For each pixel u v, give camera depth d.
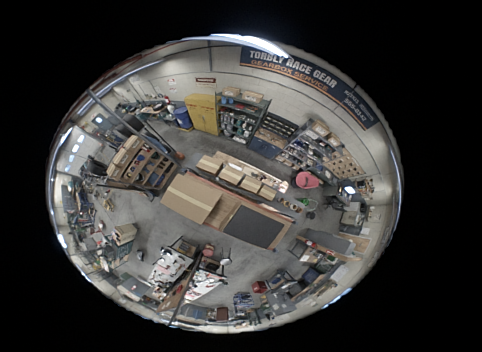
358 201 2.043
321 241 1.810
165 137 3.344
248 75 0.912
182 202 0.844
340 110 0.619
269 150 2.667
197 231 2.698
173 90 1.792
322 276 1.325
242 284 2.212
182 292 0.766
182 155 2.930
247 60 0.508
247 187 1.094
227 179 1.089
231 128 2.641
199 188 0.870
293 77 0.578
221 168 1.256
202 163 1.103
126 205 2.795
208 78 1.215
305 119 1.399
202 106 1.961
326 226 2.655
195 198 0.852
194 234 2.676
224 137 3.181
